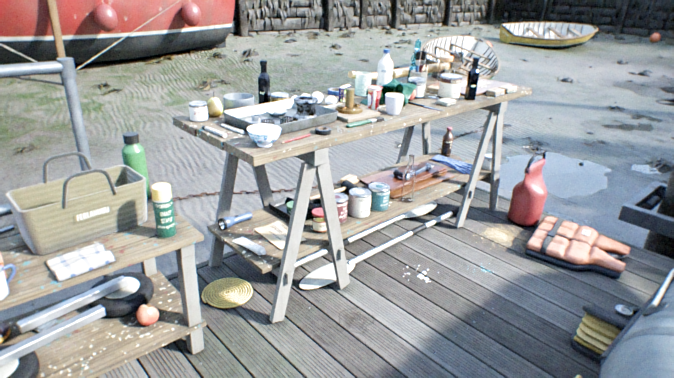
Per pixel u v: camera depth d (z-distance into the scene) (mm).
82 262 1413
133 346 1662
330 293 2203
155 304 1877
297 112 1969
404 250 2578
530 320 2073
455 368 1800
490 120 2633
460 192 2804
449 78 2383
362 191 2333
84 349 1642
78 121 1745
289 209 2293
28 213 1409
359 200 2287
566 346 1930
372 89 2130
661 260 2573
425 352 1873
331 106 2196
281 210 2305
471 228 2837
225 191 2241
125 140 1780
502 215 3012
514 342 1942
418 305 2143
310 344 1892
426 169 2810
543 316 2103
